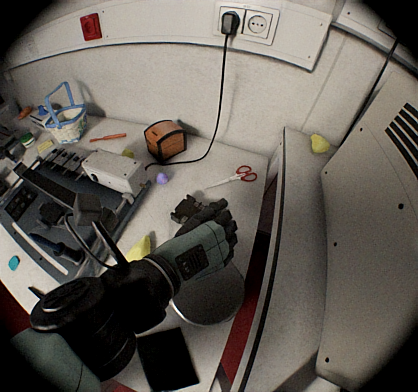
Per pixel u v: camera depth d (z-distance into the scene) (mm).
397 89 130
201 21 267
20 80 607
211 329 284
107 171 367
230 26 239
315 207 304
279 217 300
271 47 274
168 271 159
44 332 61
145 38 324
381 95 164
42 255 295
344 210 222
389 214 132
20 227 321
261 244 1174
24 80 603
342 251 196
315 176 358
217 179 518
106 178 385
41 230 331
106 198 411
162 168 526
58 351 52
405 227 106
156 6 250
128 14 270
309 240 261
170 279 158
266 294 221
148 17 275
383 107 161
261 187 516
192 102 531
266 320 186
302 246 254
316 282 218
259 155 607
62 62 483
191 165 544
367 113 199
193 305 256
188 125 617
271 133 527
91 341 76
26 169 369
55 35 321
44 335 57
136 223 409
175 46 384
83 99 644
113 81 531
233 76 418
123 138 606
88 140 591
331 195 272
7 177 444
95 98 623
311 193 325
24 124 679
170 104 561
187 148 593
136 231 397
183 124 620
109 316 98
